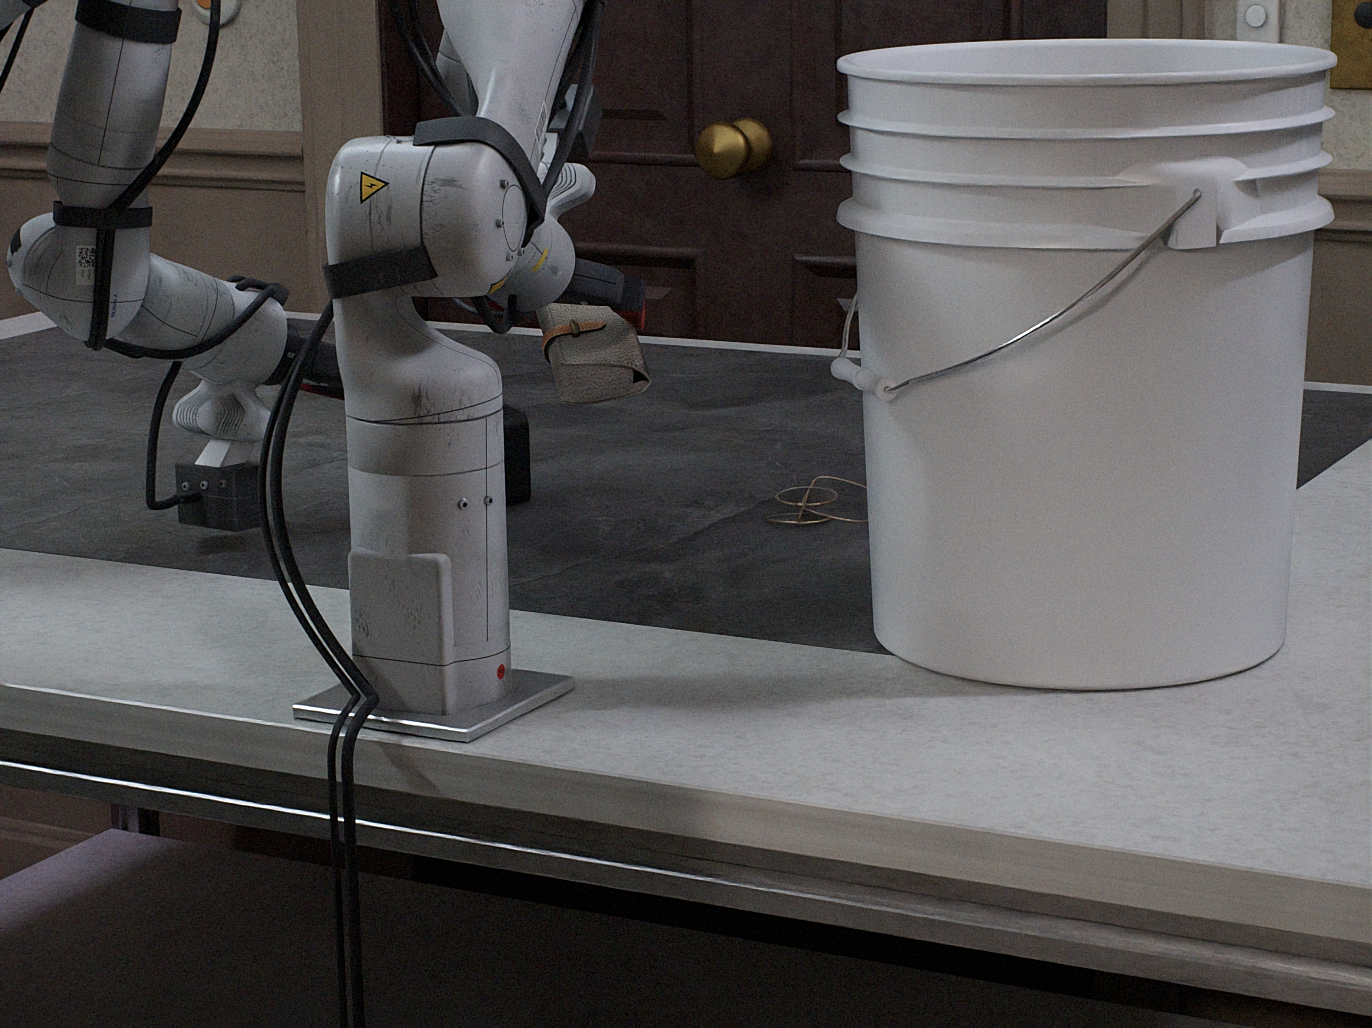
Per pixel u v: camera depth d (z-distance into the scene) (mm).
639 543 2150
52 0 3502
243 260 3443
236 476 2131
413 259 1651
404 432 1677
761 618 1936
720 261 3204
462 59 1764
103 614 1982
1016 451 1726
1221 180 1673
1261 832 1505
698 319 3227
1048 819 1532
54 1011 2933
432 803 1697
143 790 1800
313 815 1741
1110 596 1738
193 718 1756
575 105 1756
